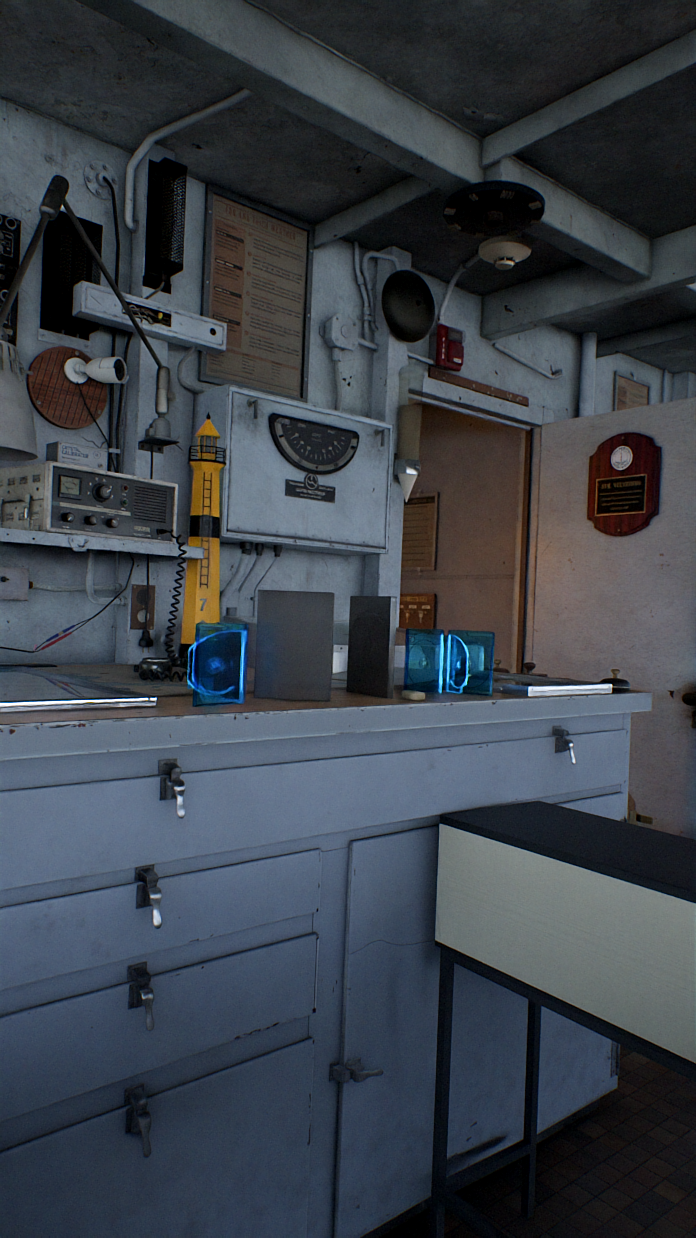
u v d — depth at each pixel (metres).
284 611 1.508
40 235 1.769
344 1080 1.451
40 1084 1.134
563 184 2.400
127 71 1.976
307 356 2.695
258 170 2.390
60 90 2.060
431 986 1.607
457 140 2.135
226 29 1.702
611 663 3.167
